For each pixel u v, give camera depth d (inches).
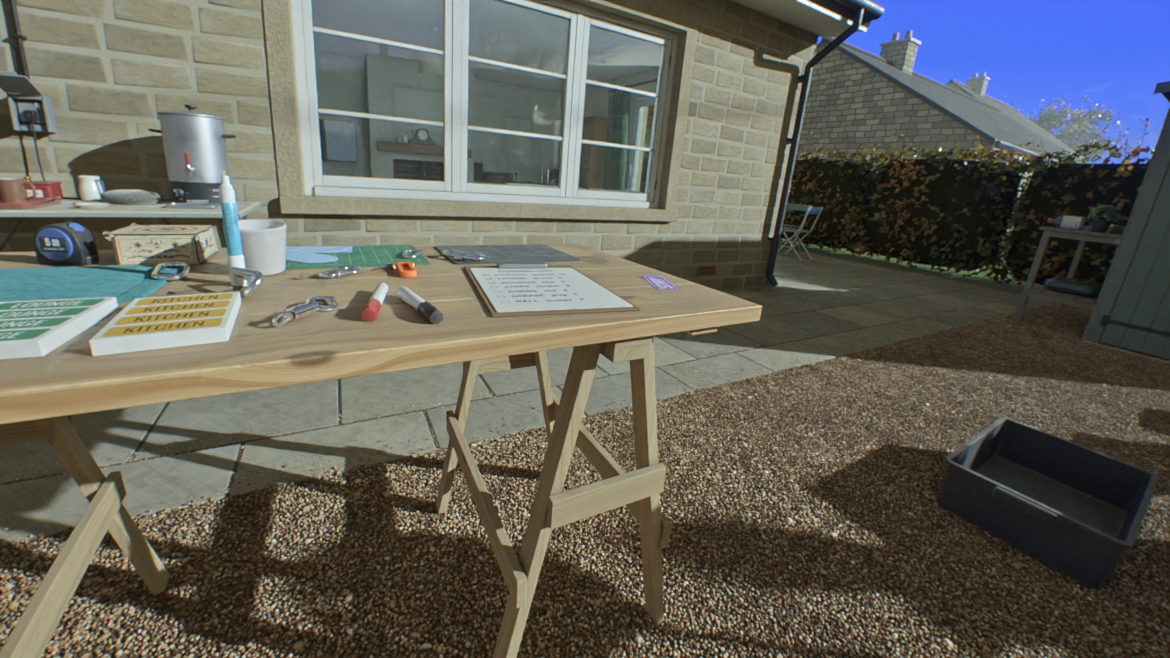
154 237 27.17
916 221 256.92
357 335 18.91
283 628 34.65
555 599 39.29
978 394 89.42
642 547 35.61
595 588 40.77
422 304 21.87
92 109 72.72
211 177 73.82
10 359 14.26
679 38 129.77
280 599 37.00
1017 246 222.57
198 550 40.63
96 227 77.16
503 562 30.19
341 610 36.62
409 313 22.28
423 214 103.69
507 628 29.91
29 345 14.42
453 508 48.93
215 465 52.09
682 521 49.58
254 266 26.39
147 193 70.70
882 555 46.78
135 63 73.87
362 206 96.78
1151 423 81.35
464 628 35.87
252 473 51.43
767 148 156.92
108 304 18.84
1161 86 114.84
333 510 47.17
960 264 242.91
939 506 54.89
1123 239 125.92
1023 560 46.70
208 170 73.24
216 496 47.34
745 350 105.15
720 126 143.34
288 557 40.96
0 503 42.96
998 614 40.25
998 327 143.65
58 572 24.98
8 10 64.56
